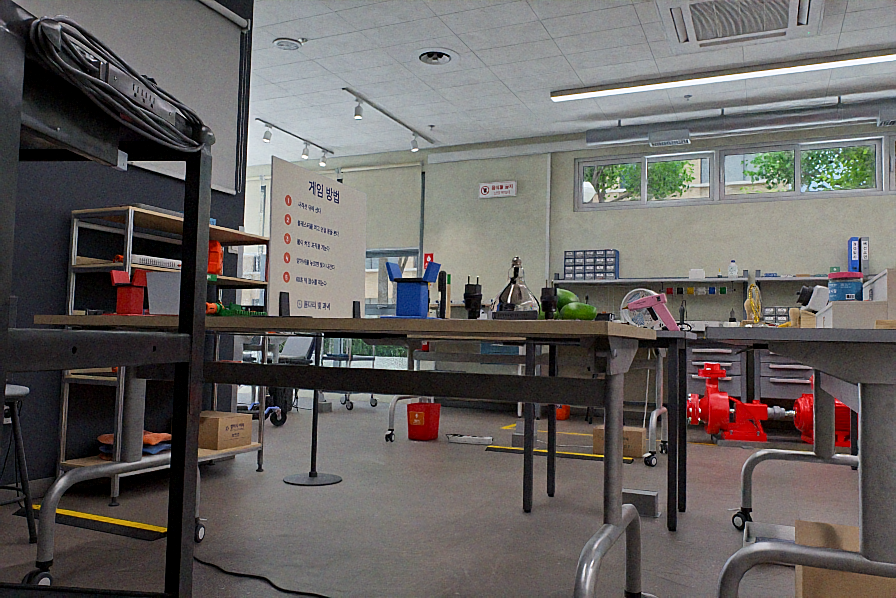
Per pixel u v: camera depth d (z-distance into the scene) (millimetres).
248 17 4044
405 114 6610
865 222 5946
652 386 6579
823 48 4938
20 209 2807
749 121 6060
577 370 6883
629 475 3718
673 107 6227
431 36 4909
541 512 2846
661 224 6642
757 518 2839
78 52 920
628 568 1705
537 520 2714
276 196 1588
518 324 1292
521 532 2535
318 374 1809
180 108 1209
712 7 4330
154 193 3421
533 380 1571
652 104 6164
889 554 1266
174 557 1302
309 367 1822
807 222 6129
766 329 1347
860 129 6007
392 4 4457
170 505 1309
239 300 3969
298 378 1834
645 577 2074
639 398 6621
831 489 3481
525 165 7247
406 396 4917
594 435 4426
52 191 2933
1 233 797
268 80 5829
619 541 2451
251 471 3556
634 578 1697
